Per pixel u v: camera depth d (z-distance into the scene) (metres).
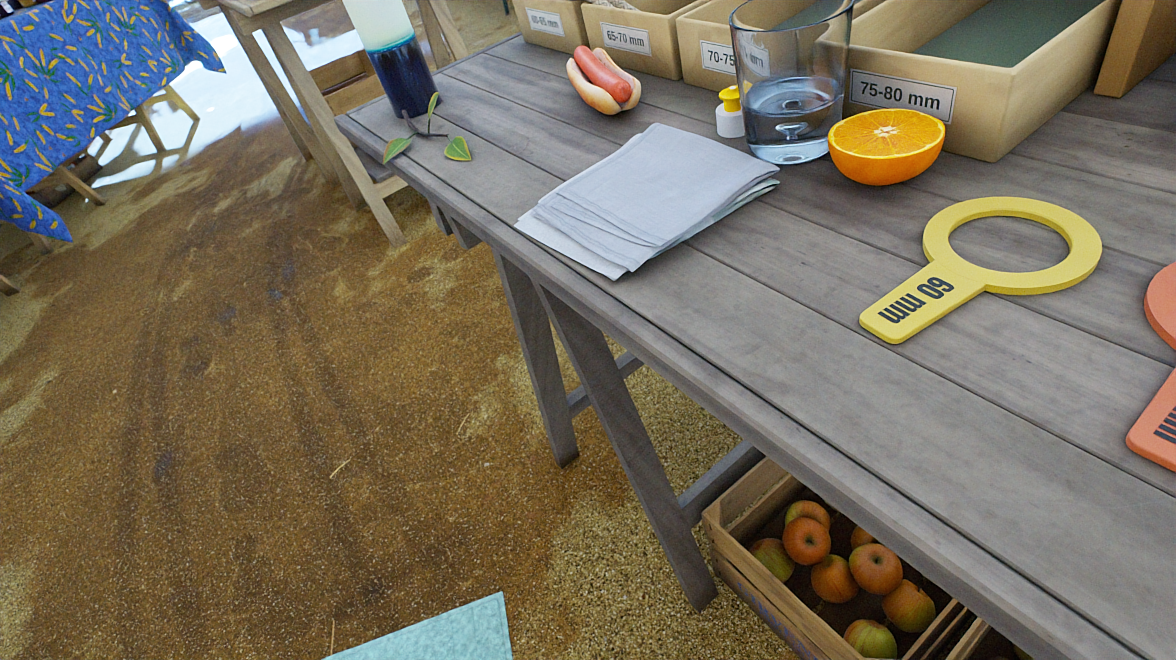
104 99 2.917
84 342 2.033
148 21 3.260
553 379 1.005
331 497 1.323
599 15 0.666
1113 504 0.241
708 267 0.401
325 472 1.380
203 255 2.309
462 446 1.347
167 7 3.340
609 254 0.421
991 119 0.398
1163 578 0.219
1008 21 0.543
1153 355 0.284
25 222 2.409
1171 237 0.333
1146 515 0.235
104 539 1.379
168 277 2.241
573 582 1.067
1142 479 0.246
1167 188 0.361
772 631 0.941
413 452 1.366
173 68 3.377
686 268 0.405
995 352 0.304
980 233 0.368
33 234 2.608
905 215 0.395
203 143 3.286
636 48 0.647
